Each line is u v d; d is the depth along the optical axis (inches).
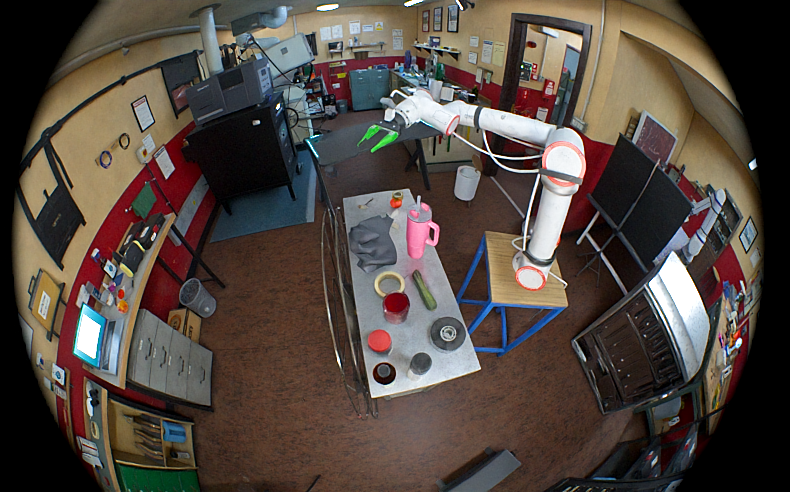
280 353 57.39
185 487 18.10
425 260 35.35
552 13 35.39
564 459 31.33
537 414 42.93
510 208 95.17
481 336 60.07
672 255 28.29
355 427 45.25
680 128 39.18
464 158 111.71
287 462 37.18
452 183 106.65
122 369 18.05
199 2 26.34
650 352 24.89
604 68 30.49
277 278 73.99
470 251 80.08
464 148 107.08
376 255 36.00
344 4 104.39
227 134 67.90
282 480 33.29
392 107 23.72
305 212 94.93
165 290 54.98
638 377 26.82
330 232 87.30
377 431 44.65
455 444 41.29
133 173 41.03
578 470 26.91
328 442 42.22
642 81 27.70
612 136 44.90
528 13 44.37
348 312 38.82
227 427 40.59
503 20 57.66
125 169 36.89
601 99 36.67
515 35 56.89
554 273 35.14
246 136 71.25
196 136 63.21
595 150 48.78
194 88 51.36
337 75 158.57
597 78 34.58
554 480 27.65
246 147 74.46
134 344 25.33
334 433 43.94
